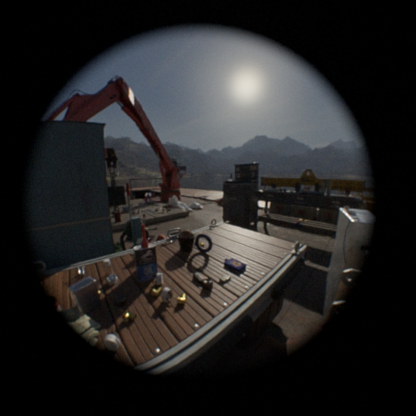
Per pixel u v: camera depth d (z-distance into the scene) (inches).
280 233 112.77
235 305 22.05
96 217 40.65
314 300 47.80
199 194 364.80
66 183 35.16
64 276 27.49
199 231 53.82
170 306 22.16
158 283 26.73
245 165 135.78
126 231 53.07
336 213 111.73
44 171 31.60
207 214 173.98
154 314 20.58
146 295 24.44
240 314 20.54
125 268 31.97
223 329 18.28
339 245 40.56
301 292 52.77
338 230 44.10
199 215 170.26
